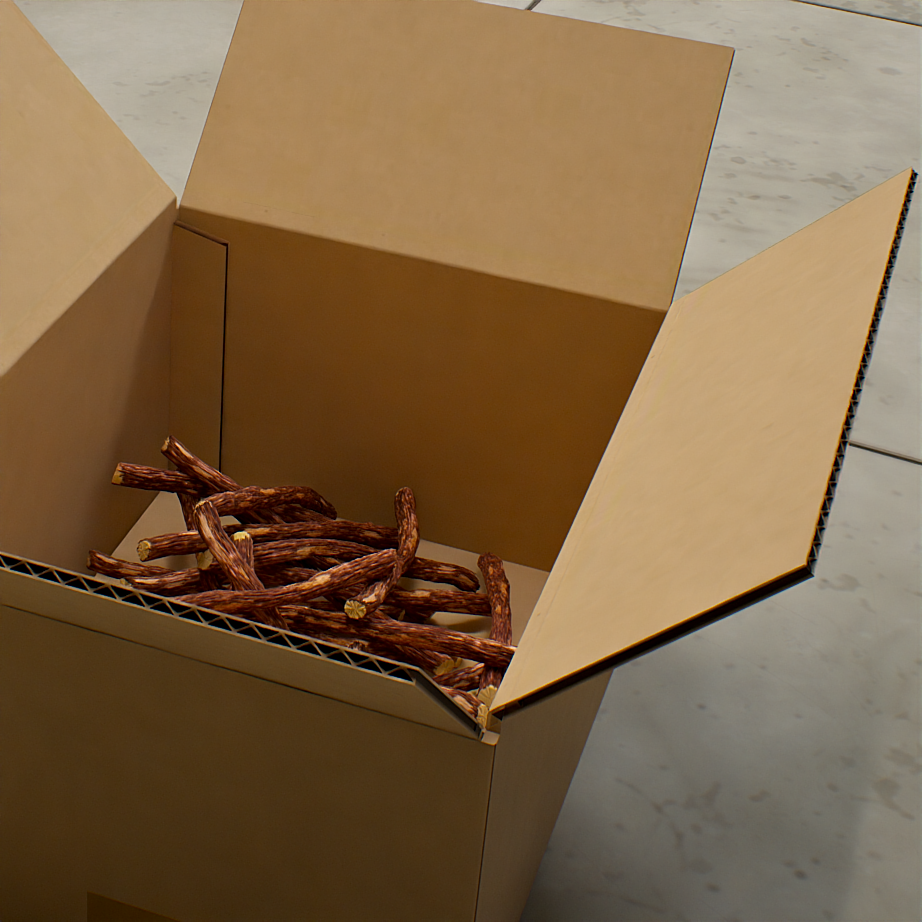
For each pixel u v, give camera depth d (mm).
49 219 934
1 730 770
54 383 916
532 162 982
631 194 966
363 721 706
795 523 654
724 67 975
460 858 717
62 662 744
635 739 942
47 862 793
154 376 1034
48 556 951
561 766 869
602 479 807
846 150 1506
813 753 939
